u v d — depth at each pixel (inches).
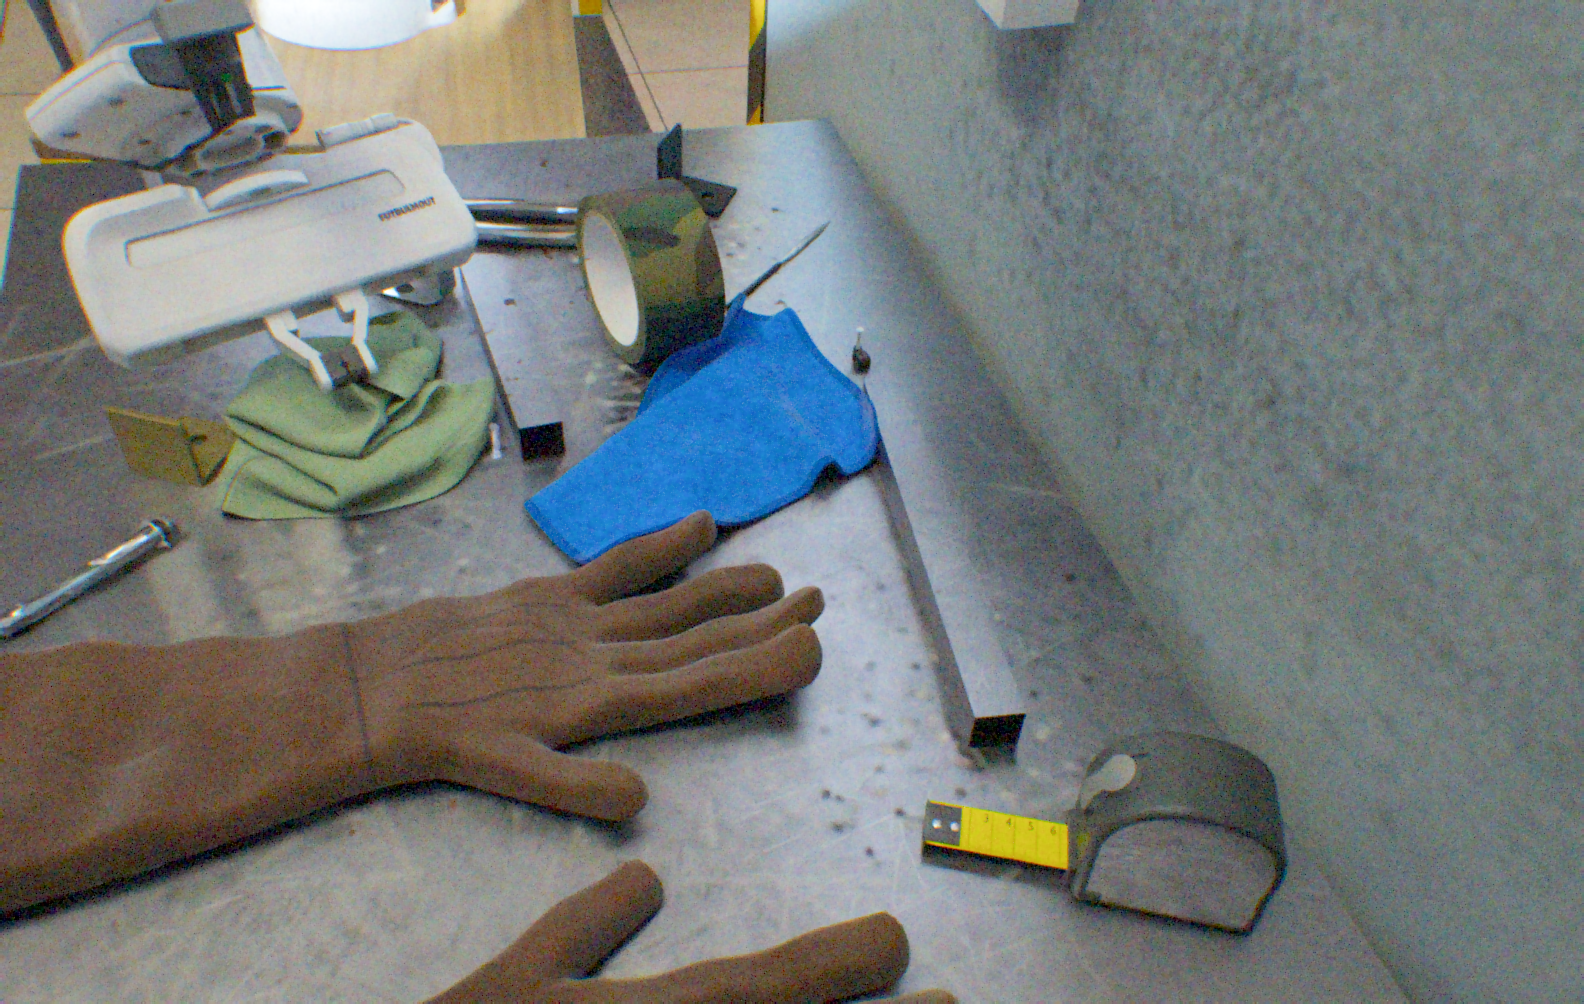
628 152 40.92
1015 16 28.84
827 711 25.74
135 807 22.17
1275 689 25.90
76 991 21.19
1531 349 19.00
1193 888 22.21
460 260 30.97
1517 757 20.49
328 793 23.06
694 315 31.57
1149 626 27.95
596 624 26.14
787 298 35.89
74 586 26.53
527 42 47.40
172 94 26.92
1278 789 26.41
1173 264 26.87
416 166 30.16
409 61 45.67
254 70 28.60
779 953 21.35
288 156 39.17
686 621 26.50
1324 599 24.02
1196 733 25.99
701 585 26.59
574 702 24.61
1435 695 21.84
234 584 27.20
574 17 124.16
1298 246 23.23
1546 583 19.41
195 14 24.52
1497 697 20.63
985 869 23.48
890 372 33.79
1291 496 24.42
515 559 28.17
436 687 24.15
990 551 29.27
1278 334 24.07
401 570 27.74
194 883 22.49
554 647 25.45
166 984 21.29
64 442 29.89
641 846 23.35
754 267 36.87
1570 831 19.86
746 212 38.92
